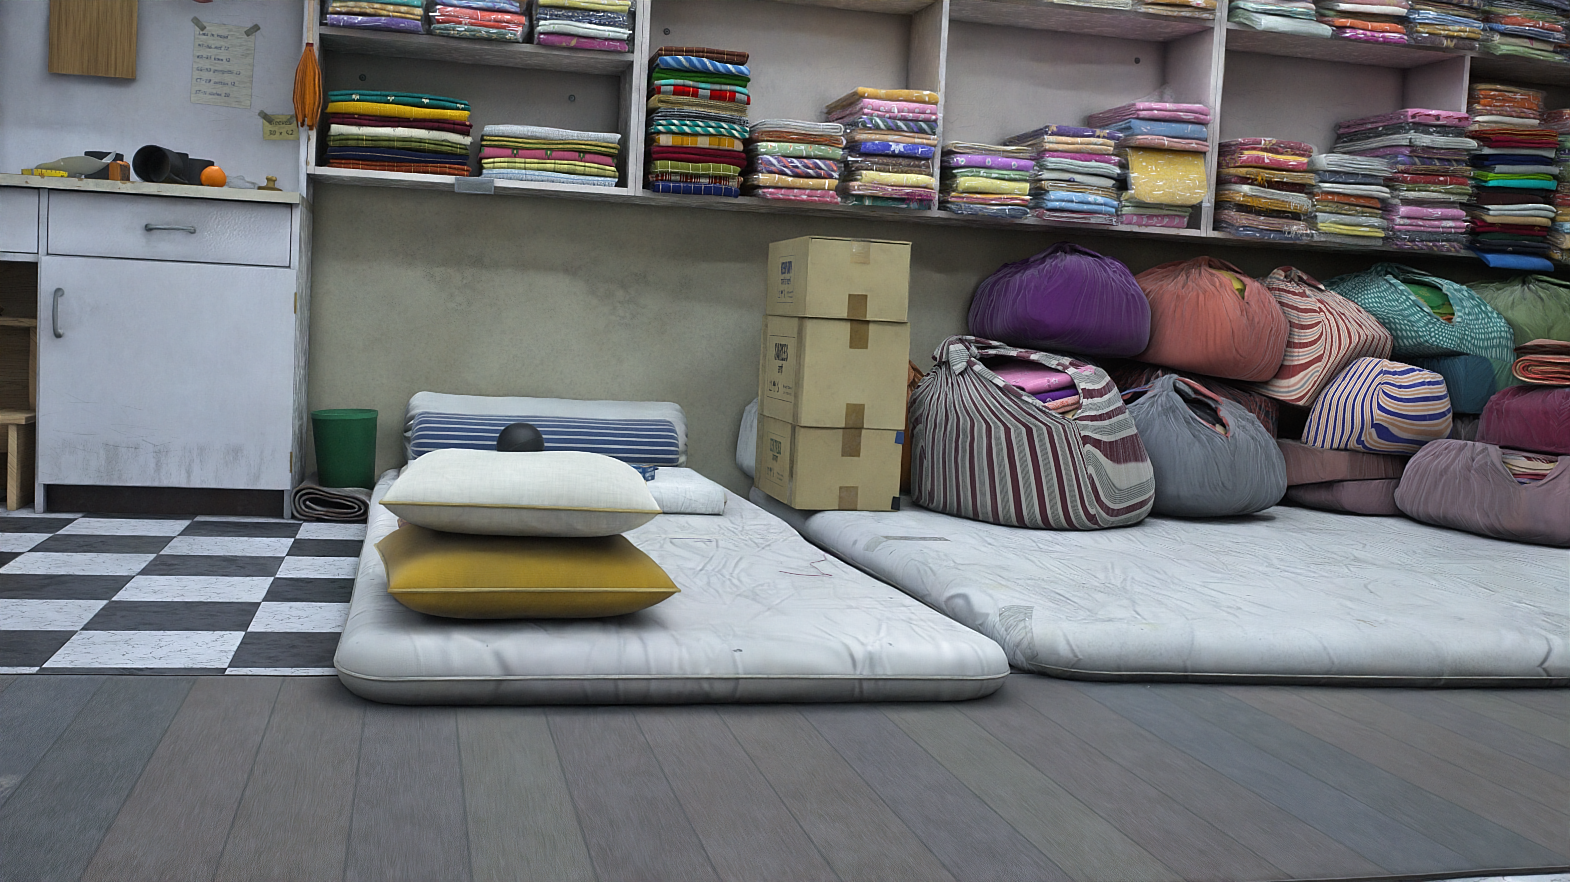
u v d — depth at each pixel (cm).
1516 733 216.5
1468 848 164.4
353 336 413.2
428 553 210.9
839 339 363.8
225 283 358.3
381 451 417.6
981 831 162.4
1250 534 363.6
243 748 177.9
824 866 149.4
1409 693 239.1
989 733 202.6
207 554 312.1
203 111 398.5
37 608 250.9
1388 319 432.4
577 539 220.8
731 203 407.4
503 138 389.8
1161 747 199.9
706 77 392.8
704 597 244.5
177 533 337.2
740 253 435.7
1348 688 240.5
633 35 396.7
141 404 356.3
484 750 182.6
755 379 440.0
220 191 355.2
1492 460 379.5
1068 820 167.6
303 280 381.9
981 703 218.8
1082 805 173.2
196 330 357.7
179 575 287.2
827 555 295.7
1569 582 311.7
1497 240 449.4
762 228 436.5
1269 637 239.4
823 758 186.9
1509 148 447.7
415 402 402.0
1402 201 441.7
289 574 294.6
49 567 288.0
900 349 367.9
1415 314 427.2
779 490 382.8
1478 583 304.0
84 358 352.5
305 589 280.3
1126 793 178.7
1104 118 438.8
